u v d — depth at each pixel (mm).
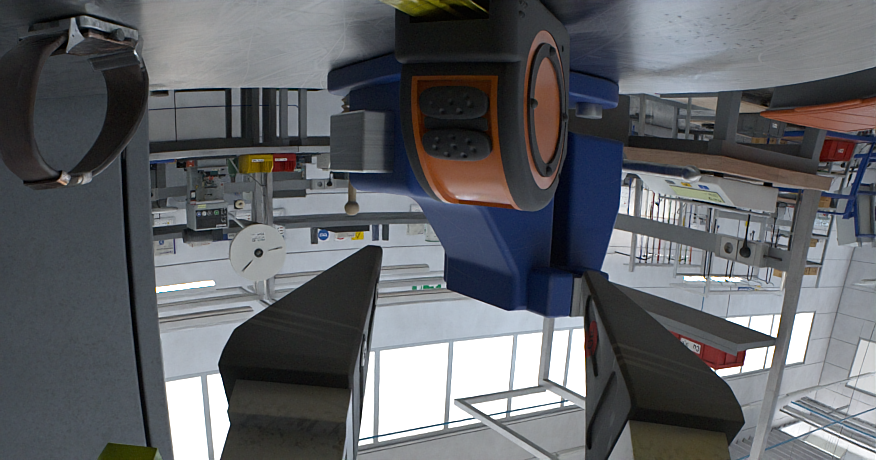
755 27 194
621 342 133
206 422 6991
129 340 522
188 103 5448
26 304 469
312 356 122
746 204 1467
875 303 11606
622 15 192
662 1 174
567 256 413
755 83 281
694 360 129
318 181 4451
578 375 9219
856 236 7130
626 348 131
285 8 209
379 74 320
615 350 131
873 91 1020
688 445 116
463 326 7911
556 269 399
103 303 499
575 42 244
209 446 7123
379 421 8007
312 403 121
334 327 131
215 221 3773
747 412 11946
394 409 8031
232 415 121
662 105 5820
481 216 374
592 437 146
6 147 197
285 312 135
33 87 187
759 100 4697
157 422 567
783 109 1155
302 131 3682
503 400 8757
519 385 8777
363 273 151
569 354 8941
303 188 4477
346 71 353
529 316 8303
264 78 406
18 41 200
